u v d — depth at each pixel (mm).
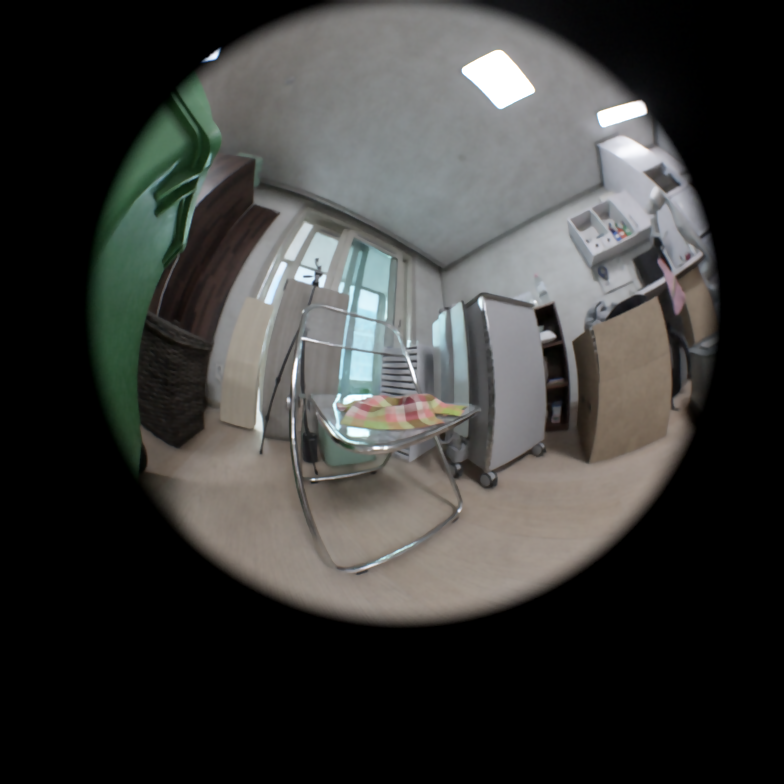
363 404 270
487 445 400
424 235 2027
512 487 236
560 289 1103
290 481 255
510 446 388
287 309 857
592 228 715
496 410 448
